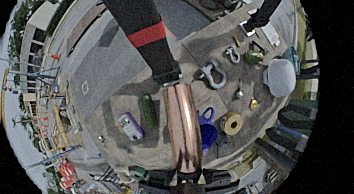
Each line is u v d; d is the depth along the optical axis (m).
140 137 0.332
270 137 0.120
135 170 0.315
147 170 0.341
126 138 0.384
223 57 0.315
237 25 0.299
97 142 0.434
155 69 0.183
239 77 0.290
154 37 0.112
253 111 0.252
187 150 0.128
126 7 0.069
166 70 0.193
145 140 0.361
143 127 0.369
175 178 0.300
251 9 0.263
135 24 0.091
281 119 0.122
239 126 0.230
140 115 0.377
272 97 0.216
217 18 0.962
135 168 0.332
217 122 0.298
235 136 0.264
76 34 1.927
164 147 0.338
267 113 0.218
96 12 1.755
